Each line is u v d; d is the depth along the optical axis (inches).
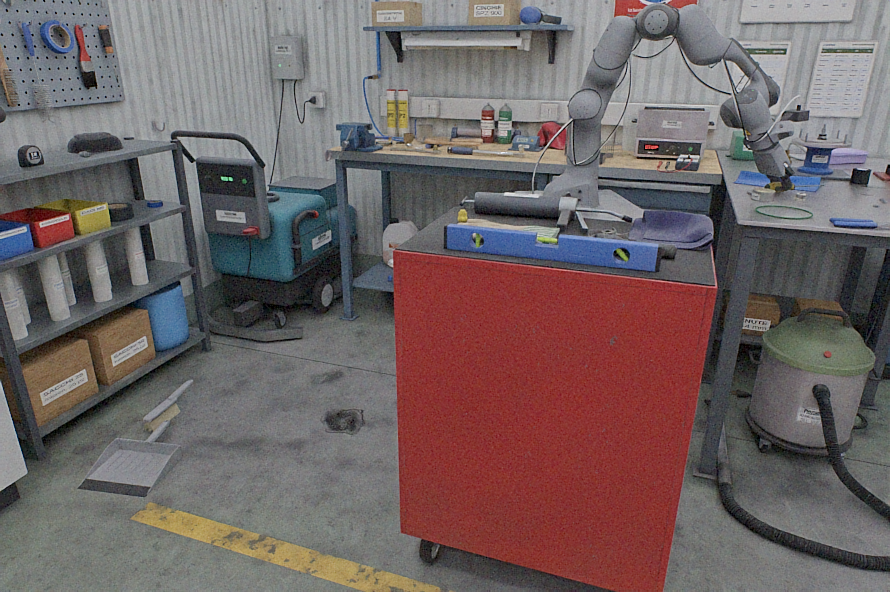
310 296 133.78
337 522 74.07
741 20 106.70
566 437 54.54
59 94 92.12
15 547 70.35
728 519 74.58
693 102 113.74
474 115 126.35
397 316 56.18
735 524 73.80
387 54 130.40
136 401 99.21
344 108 137.97
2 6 82.86
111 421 93.93
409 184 138.99
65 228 85.47
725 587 65.22
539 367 53.05
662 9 74.05
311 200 123.26
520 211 63.15
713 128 112.34
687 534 72.29
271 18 136.17
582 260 50.08
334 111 138.75
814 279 117.16
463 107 126.55
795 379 80.74
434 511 62.81
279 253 116.28
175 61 113.51
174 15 112.26
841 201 77.17
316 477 81.78
